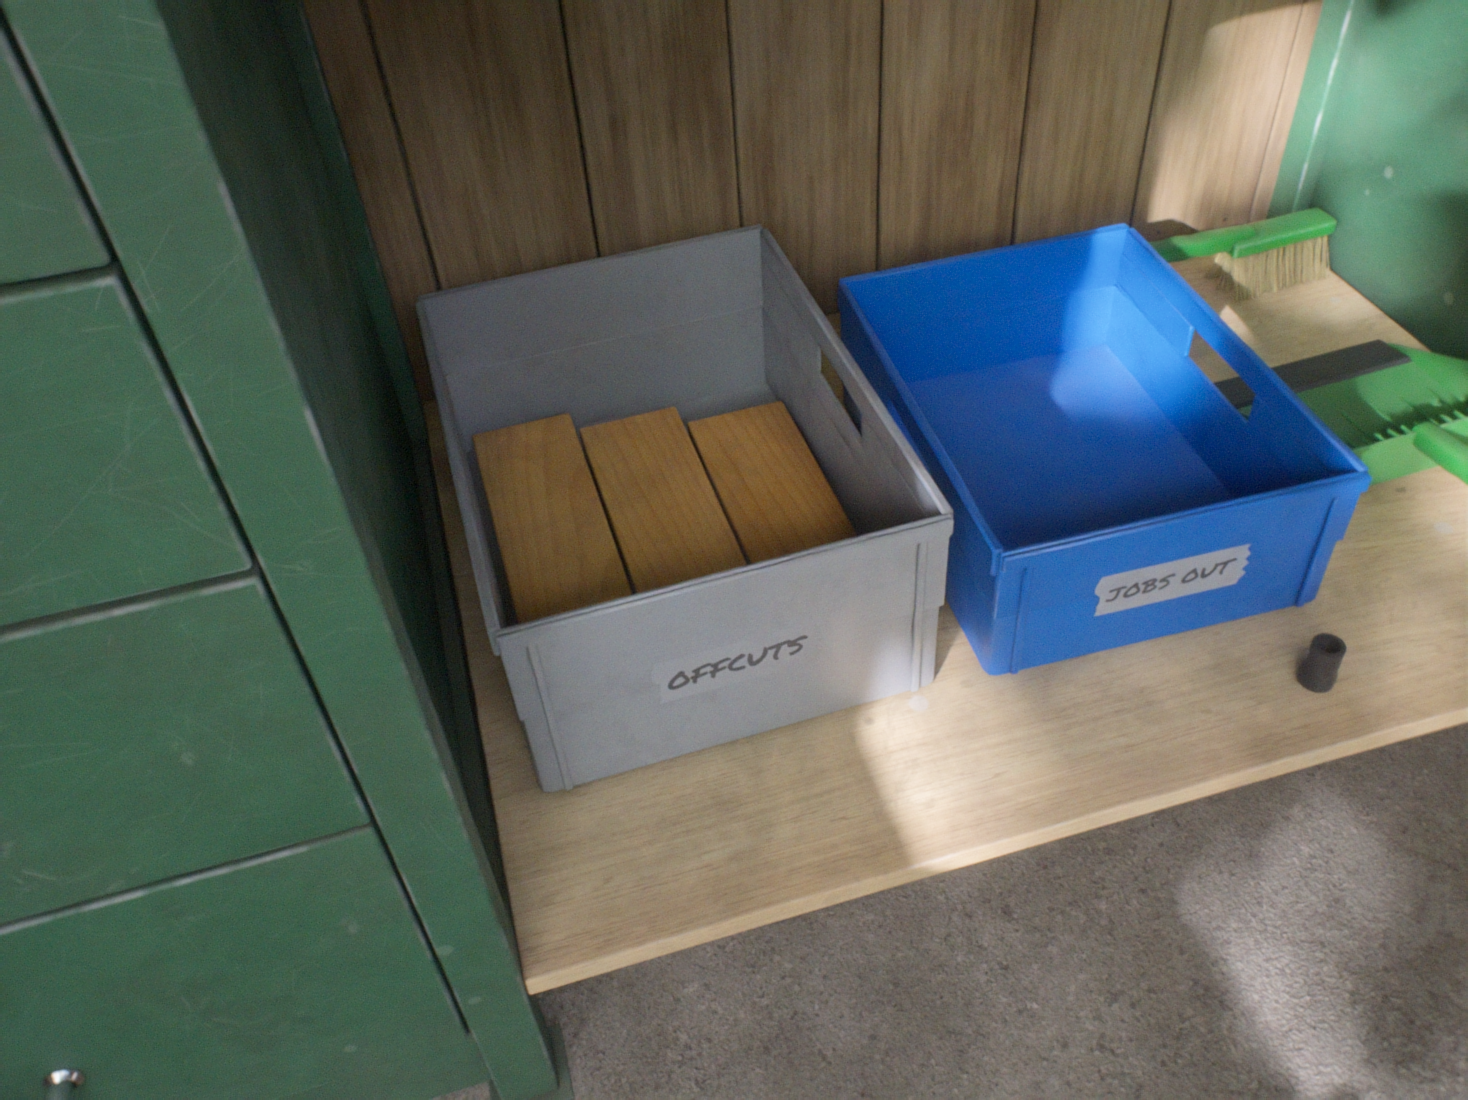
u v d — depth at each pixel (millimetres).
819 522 1003
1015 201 1316
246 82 662
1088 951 931
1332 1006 892
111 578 491
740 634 829
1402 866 967
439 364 1016
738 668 850
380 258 1156
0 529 464
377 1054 778
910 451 862
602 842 850
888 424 885
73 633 504
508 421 1144
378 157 1095
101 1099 725
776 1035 899
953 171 1266
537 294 1069
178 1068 726
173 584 502
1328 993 899
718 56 1119
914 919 957
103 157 389
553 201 1166
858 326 1054
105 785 563
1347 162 1260
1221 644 943
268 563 507
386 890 672
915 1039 891
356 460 729
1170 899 957
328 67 1035
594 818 864
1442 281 1176
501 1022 795
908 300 1124
